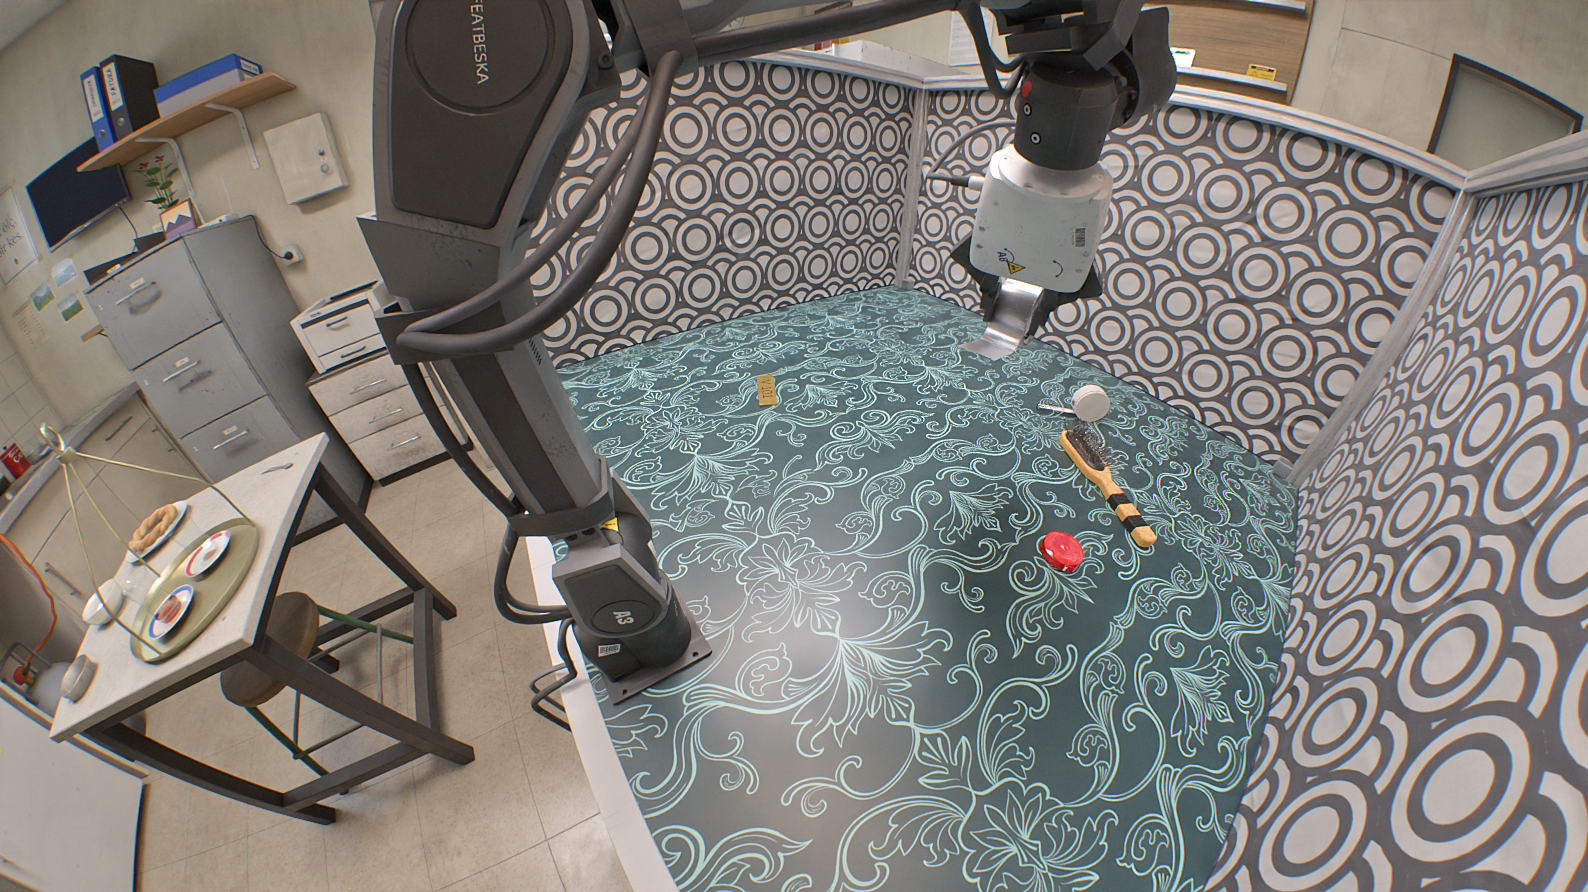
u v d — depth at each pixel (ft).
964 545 1.447
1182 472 1.768
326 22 2.204
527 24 0.231
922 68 3.595
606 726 0.946
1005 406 2.199
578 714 0.960
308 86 2.519
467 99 0.248
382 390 4.260
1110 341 2.508
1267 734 0.761
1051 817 0.753
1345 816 0.342
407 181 0.264
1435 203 0.675
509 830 2.135
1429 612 0.422
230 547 1.270
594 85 0.331
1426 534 0.537
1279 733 0.715
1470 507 0.400
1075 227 0.777
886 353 2.672
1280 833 0.464
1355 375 1.282
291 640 1.708
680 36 0.322
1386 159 0.789
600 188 0.355
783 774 0.875
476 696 2.900
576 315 2.390
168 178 1.716
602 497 0.679
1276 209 1.360
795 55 2.093
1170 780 0.763
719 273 2.830
